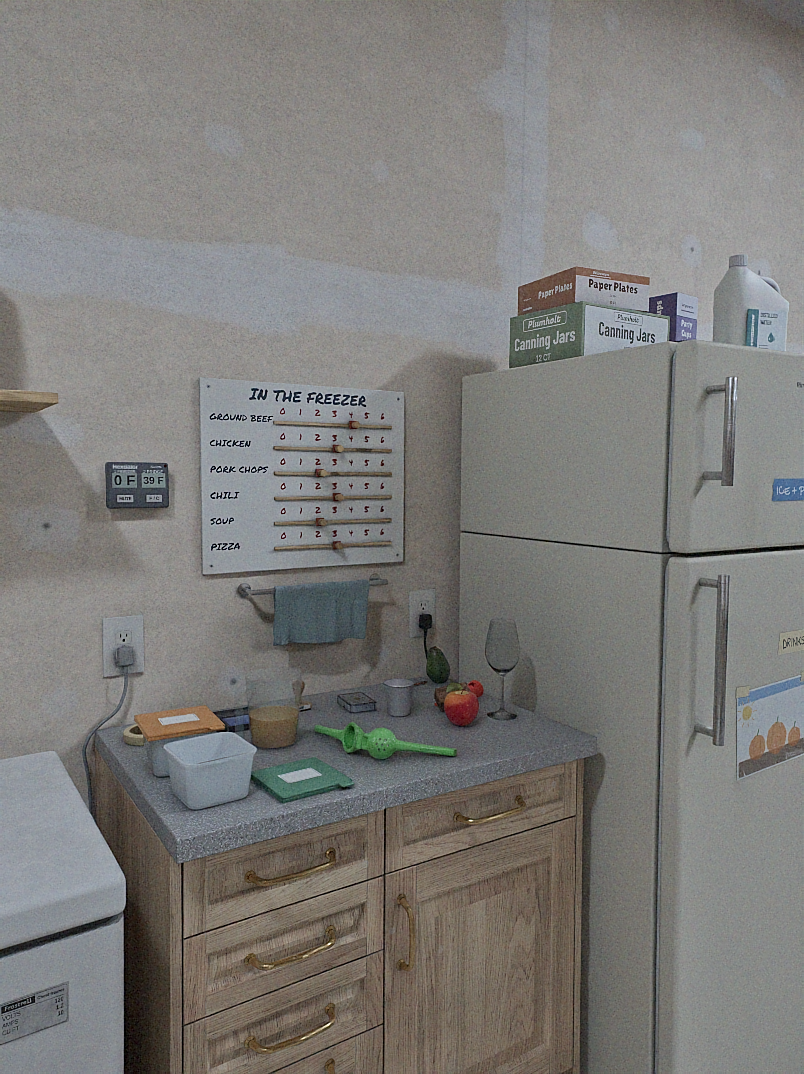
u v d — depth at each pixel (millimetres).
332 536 2036
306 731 1748
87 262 1694
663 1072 1682
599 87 2433
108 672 1769
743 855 1735
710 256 2762
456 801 1582
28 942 1075
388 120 2055
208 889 1318
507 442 2023
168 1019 1303
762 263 2916
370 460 2081
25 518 1664
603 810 1790
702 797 1648
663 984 1670
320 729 1711
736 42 2747
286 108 1907
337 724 1797
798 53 2929
